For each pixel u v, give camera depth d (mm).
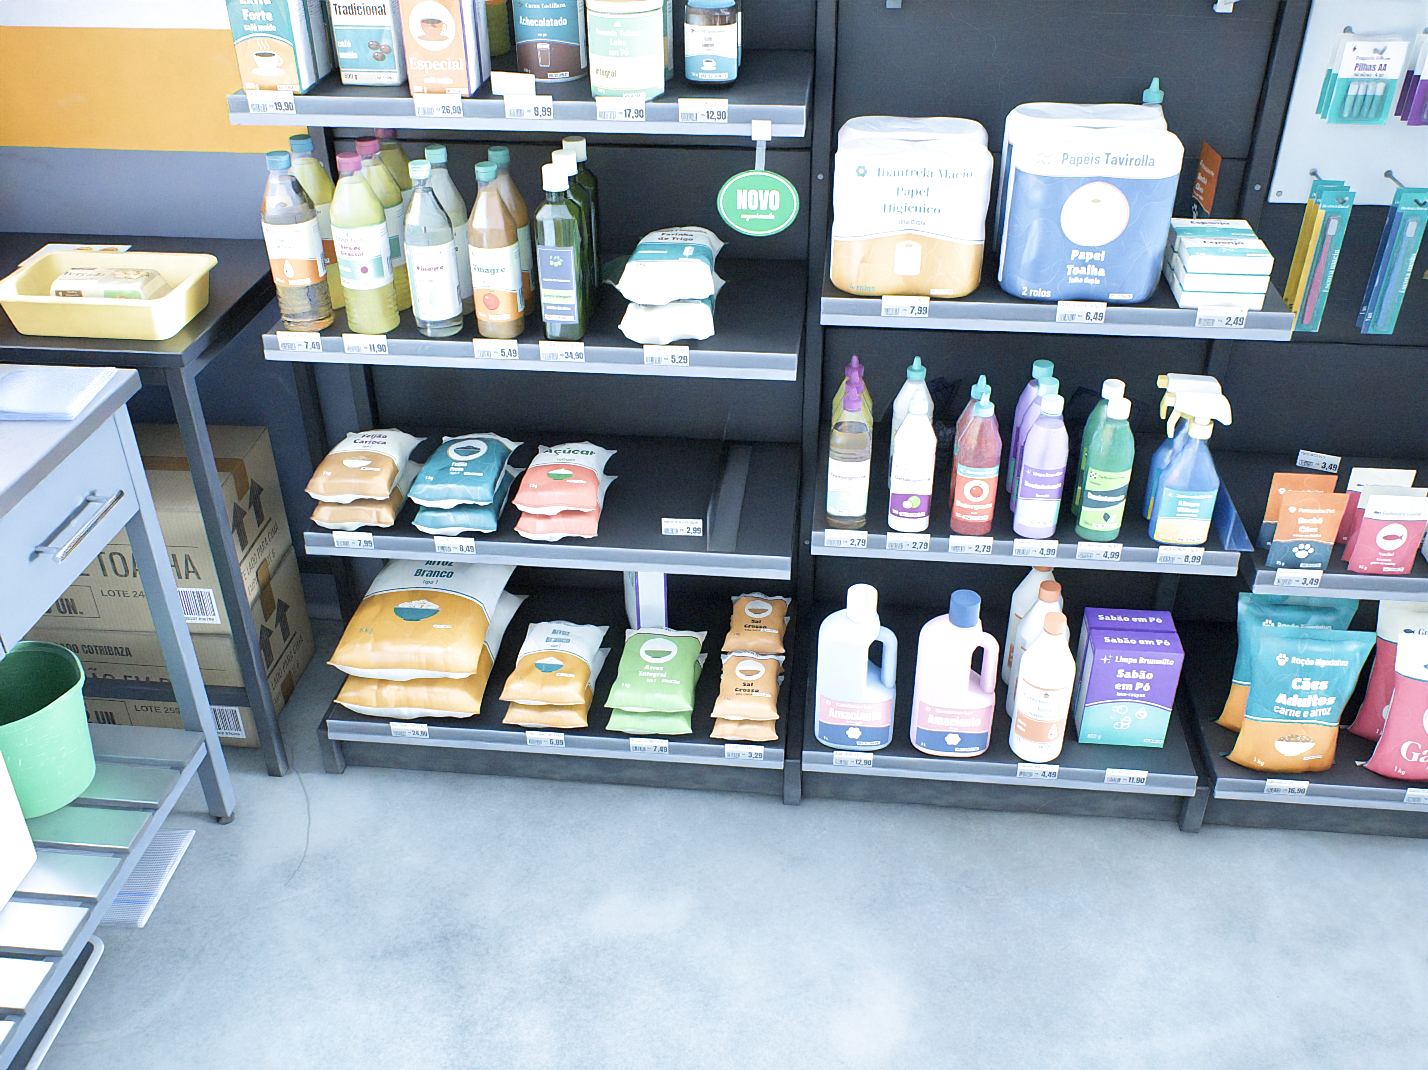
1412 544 1958
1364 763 2169
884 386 2320
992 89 2030
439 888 2158
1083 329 1832
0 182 2329
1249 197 2052
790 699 2377
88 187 2316
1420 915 2095
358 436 2215
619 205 2192
